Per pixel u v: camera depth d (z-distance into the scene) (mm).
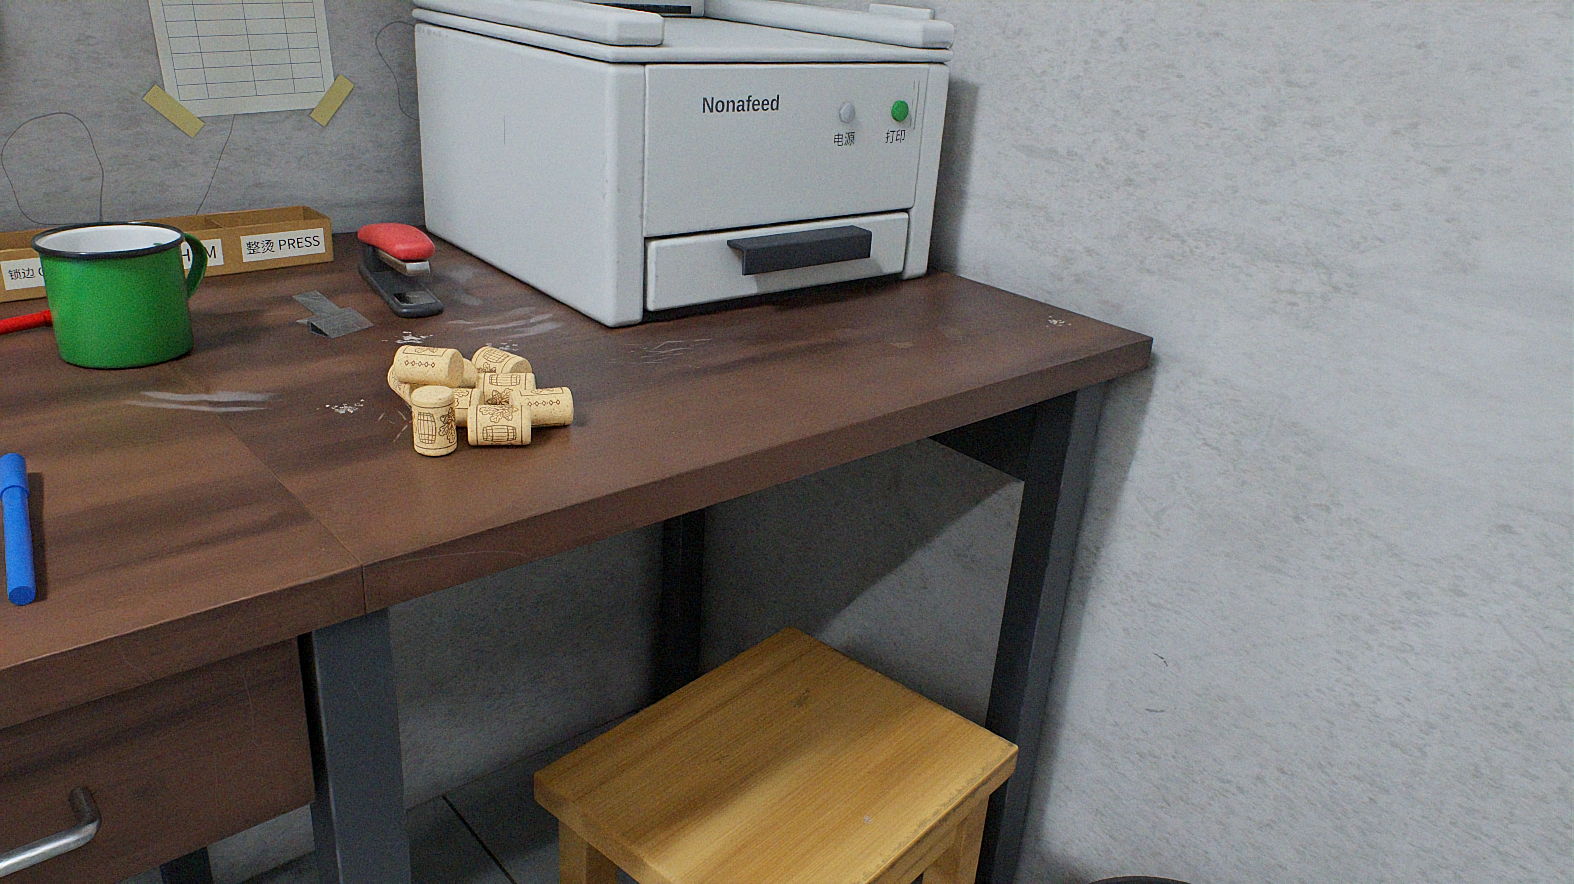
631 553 1542
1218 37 896
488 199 1009
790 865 785
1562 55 729
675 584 1516
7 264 848
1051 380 888
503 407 669
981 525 1197
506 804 1457
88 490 591
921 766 891
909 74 997
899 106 997
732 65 878
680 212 893
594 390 770
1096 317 1036
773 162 935
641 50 823
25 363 747
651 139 853
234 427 676
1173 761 1074
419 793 1438
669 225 890
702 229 913
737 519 1532
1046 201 1051
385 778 617
